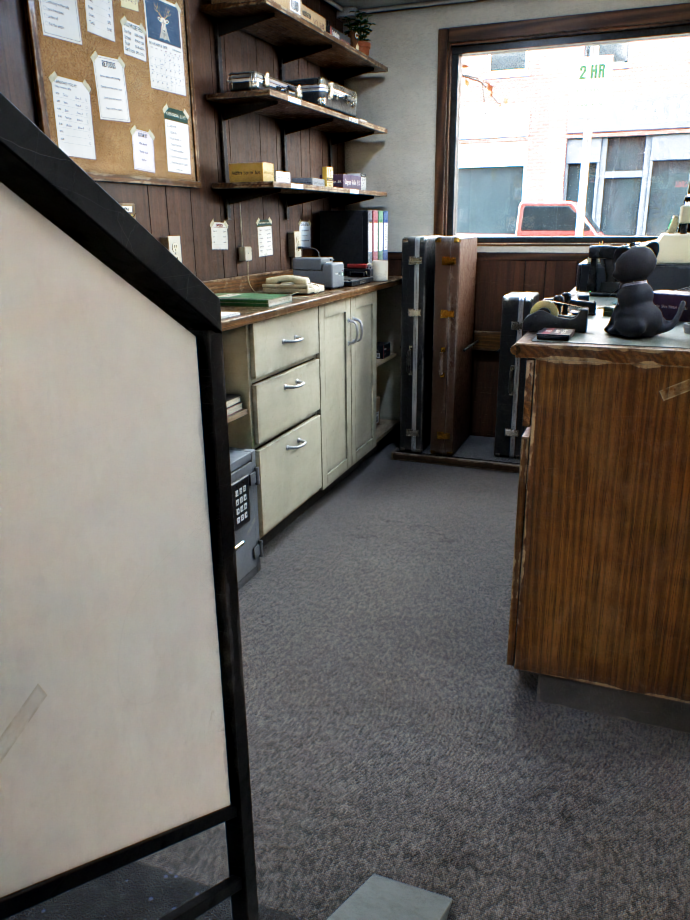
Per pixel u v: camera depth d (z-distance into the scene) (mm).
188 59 2515
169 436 687
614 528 1668
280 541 2844
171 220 2549
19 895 559
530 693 1915
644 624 1708
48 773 580
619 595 1710
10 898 550
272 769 1658
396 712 1846
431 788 1597
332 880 1377
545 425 1656
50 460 547
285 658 2080
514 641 1849
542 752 1701
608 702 1811
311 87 2964
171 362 678
